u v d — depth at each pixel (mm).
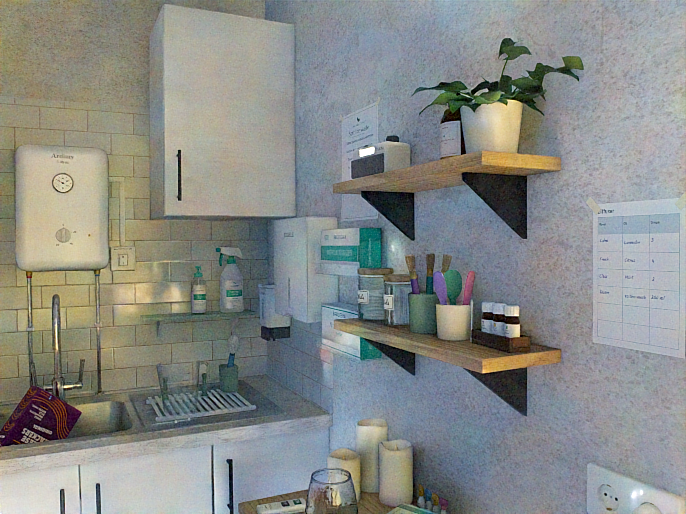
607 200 844
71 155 1750
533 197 978
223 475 1594
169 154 1774
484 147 910
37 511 1388
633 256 805
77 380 1948
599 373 859
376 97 1460
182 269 2102
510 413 1034
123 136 2008
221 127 1845
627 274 814
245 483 1622
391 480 1207
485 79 1084
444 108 1202
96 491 1416
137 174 2030
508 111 898
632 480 798
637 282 800
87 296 1961
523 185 987
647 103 781
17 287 1866
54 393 1810
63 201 1741
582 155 884
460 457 1167
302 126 1907
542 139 958
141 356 2041
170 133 1775
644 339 790
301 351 1917
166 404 1774
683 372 739
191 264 2117
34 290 1888
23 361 1875
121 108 2004
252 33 1887
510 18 1020
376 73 1458
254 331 2225
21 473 1373
